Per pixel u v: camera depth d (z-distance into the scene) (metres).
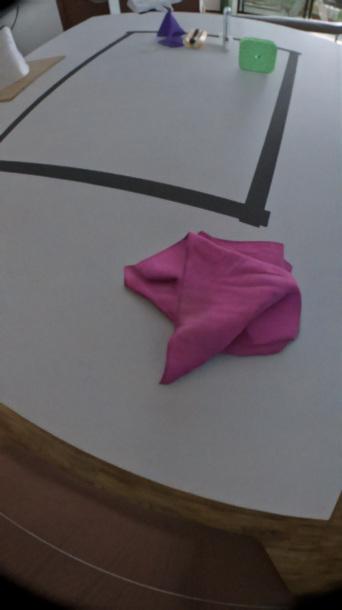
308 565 0.847
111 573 0.451
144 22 0.881
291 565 0.860
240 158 0.496
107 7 1.312
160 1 0.609
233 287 0.376
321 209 0.451
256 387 0.354
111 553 0.554
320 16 3.100
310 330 0.378
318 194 0.463
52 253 0.436
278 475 0.310
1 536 0.401
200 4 1.205
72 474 1.080
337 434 0.323
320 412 0.337
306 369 0.359
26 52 1.820
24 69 0.697
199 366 0.357
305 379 0.354
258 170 0.484
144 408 0.350
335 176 0.481
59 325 0.392
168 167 0.491
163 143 0.517
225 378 0.360
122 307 0.399
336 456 0.312
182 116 0.550
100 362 0.372
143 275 0.402
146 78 0.630
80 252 0.434
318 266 0.412
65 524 0.620
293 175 0.480
